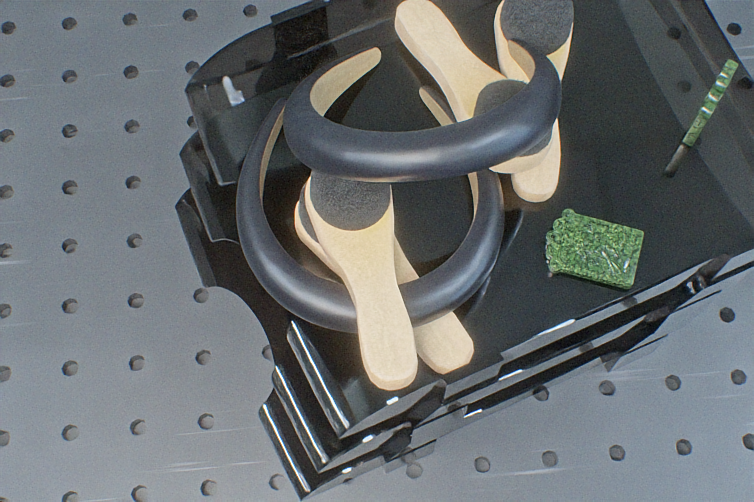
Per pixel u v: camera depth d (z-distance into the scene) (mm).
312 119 687
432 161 647
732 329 937
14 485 891
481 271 720
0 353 923
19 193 966
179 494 891
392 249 702
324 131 673
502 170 744
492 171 750
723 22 1025
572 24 800
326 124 680
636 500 894
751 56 1014
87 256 949
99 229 957
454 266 715
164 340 928
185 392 915
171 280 944
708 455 905
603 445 907
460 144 647
